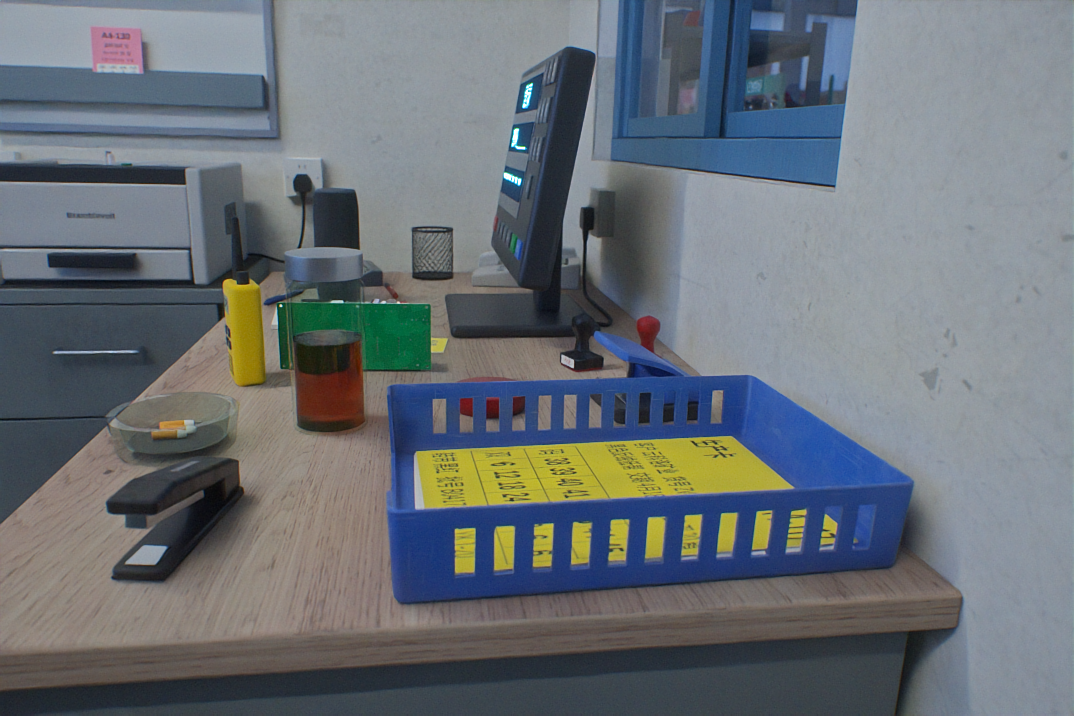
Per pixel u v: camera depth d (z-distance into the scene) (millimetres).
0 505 1540
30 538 558
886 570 546
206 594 496
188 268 1478
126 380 1495
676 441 746
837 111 835
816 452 649
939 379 545
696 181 1016
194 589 501
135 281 1482
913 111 570
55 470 1519
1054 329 446
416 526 473
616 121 1584
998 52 486
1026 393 467
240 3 1725
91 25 1696
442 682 506
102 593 494
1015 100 473
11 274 1437
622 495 628
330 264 719
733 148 996
